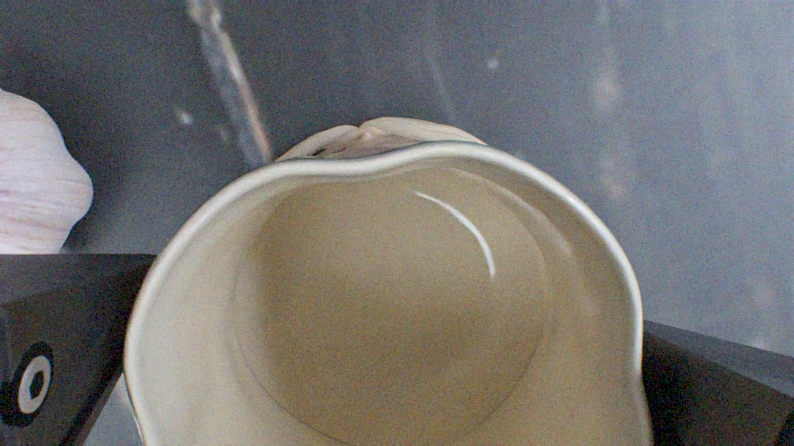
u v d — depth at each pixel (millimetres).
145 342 81
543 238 108
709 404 75
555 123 172
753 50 172
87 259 89
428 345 167
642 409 82
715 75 172
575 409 106
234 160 171
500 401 154
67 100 169
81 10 167
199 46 168
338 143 129
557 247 100
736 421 69
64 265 81
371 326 166
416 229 164
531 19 170
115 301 83
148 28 168
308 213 162
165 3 167
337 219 163
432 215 164
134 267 88
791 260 177
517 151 173
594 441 95
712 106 173
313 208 162
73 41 167
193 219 77
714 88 172
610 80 172
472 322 167
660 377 87
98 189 171
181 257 80
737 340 179
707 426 74
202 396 100
